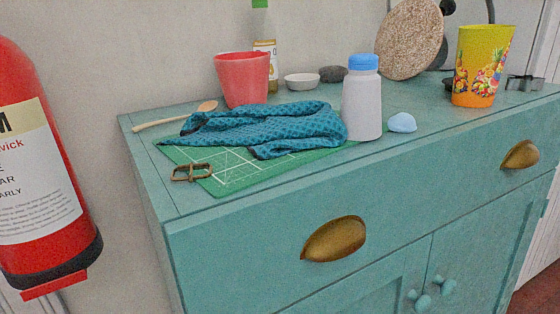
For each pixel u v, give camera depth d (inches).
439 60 30.01
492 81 21.00
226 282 13.79
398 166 16.75
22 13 20.70
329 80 30.75
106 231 28.41
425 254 21.58
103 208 27.58
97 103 24.56
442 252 22.70
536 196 27.58
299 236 14.98
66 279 21.04
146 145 19.23
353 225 15.89
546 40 27.42
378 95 16.94
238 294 14.39
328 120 16.71
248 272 14.21
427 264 22.36
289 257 15.16
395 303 22.59
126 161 27.12
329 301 18.07
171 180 14.67
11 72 16.97
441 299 26.31
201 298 13.42
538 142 23.96
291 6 29.36
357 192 15.89
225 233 12.83
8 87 16.91
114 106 25.20
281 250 14.73
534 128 22.82
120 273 30.50
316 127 16.74
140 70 25.19
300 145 16.39
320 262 16.42
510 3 28.60
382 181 16.54
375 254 18.63
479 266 27.76
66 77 23.03
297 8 29.71
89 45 23.02
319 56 32.70
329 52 33.12
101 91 24.41
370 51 35.69
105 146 25.91
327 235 15.27
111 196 27.55
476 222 23.67
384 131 18.81
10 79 16.96
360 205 16.36
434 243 21.65
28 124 17.99
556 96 23.48
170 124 22.54
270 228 13.92
